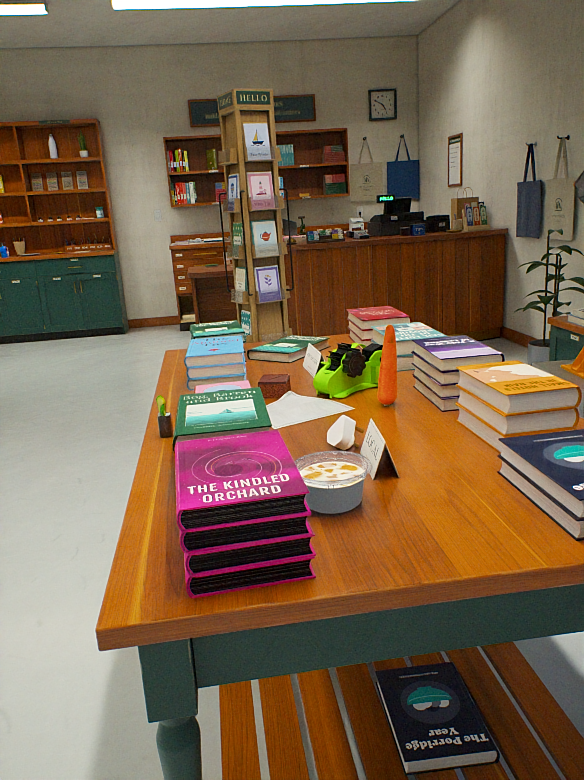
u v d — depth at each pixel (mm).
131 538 972
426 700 1347
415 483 1093
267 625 795
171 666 835
